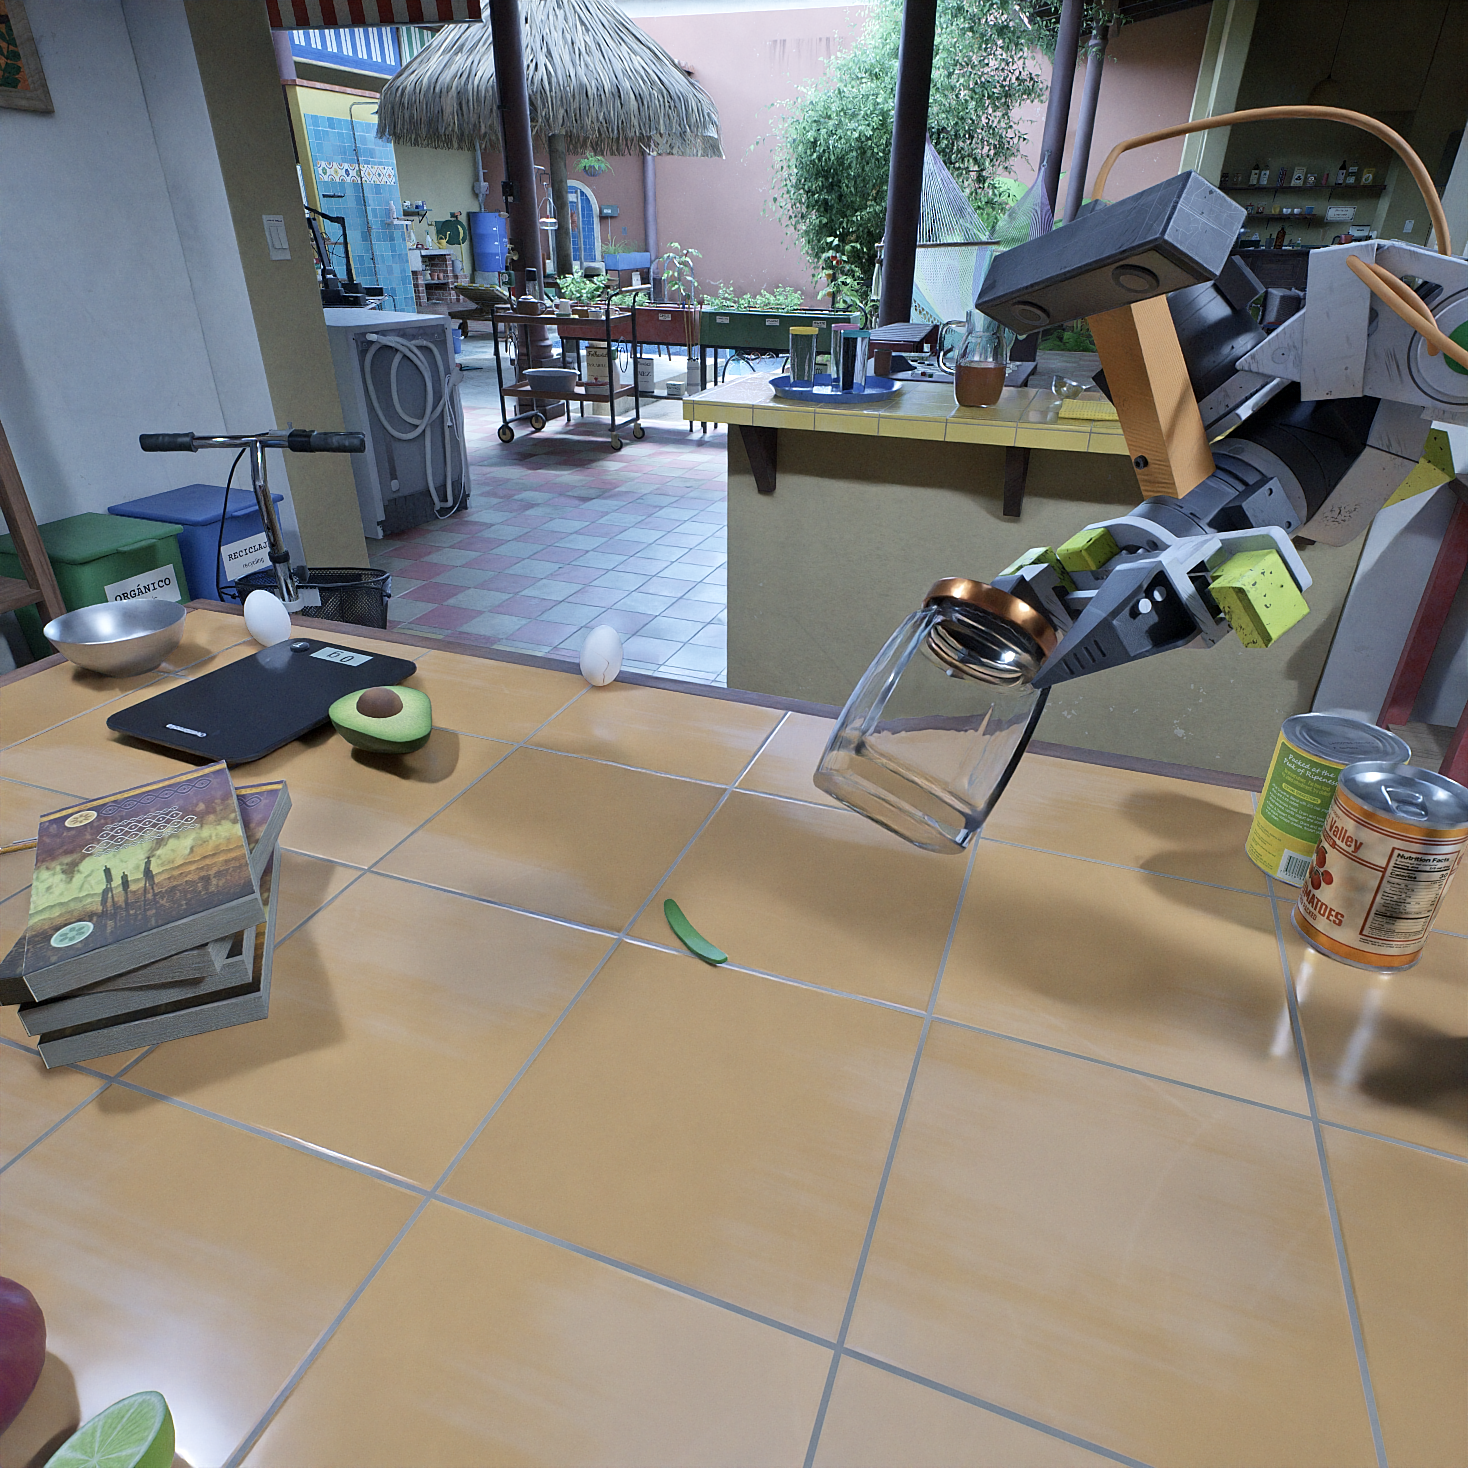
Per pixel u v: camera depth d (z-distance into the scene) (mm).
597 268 9090
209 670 987
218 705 878
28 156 2457
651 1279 429
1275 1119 510
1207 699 2415
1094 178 13373
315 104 8716
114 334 2727
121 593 2495
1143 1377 396
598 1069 532
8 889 669
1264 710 2379
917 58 5340
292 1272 431
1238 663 2352
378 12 6282
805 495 2544
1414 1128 507
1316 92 10433
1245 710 2395
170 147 2751
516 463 5718
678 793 787
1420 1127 507
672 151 9809
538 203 16158
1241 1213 461
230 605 1149
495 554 4187
